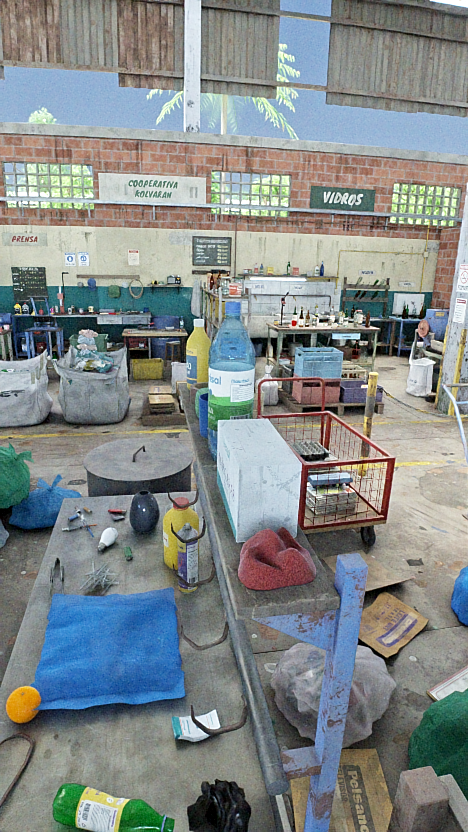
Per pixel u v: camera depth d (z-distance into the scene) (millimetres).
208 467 923
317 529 2991
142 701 1102
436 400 6338
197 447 1021
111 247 8960
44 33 7959
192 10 7995
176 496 2140
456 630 2473
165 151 8630
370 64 9031
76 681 1122
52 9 7889
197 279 9421
